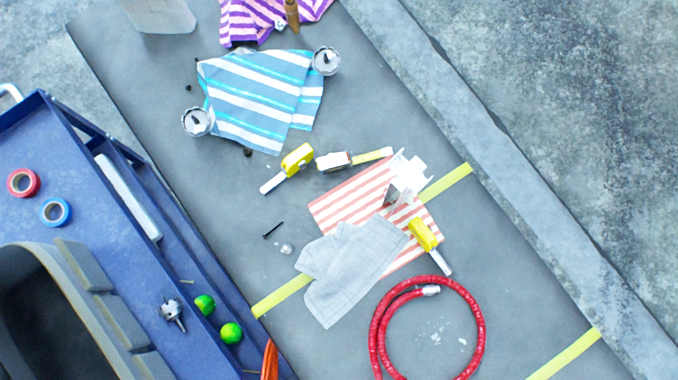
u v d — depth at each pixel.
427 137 0.974
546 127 1.771
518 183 1.735
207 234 0.947
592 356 0.904
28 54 1.827
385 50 1.825
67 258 0.941
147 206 1.382
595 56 1.818
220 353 1.033
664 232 1.703
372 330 0.894
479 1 1.858
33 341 1.030
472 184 0.965
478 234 0.940
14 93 1.102
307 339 0.905
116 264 1.066
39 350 1.027
